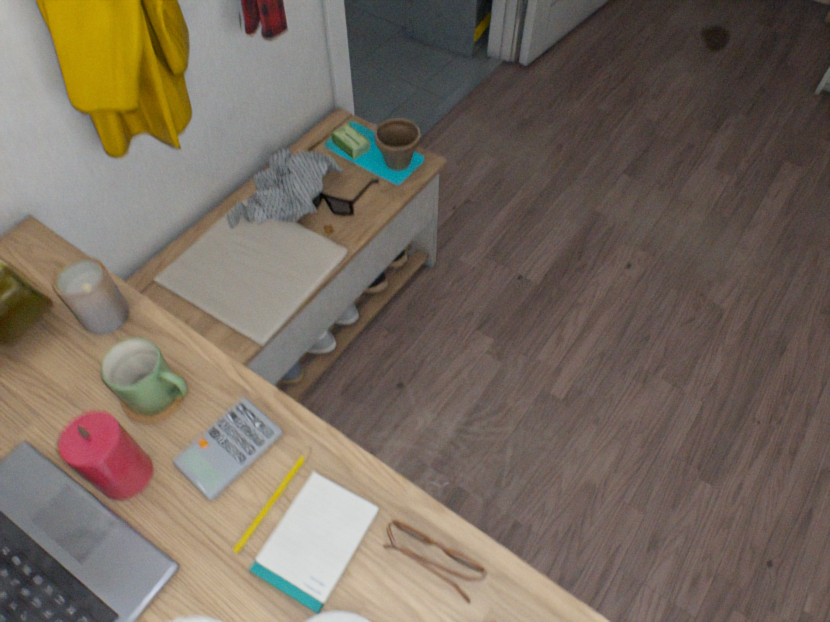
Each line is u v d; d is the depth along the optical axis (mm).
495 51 2662
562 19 2666
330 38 1646
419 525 869
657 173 2305
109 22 1017
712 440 1728
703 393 1808
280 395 980
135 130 1296
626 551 1566
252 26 1365
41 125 1138
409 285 2023
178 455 914
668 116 2481
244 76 1483
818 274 2046
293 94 1654
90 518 863
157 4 1073
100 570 825
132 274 1496
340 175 1661
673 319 1949
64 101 1152
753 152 2366
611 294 2002
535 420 1762
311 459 922
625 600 1503
